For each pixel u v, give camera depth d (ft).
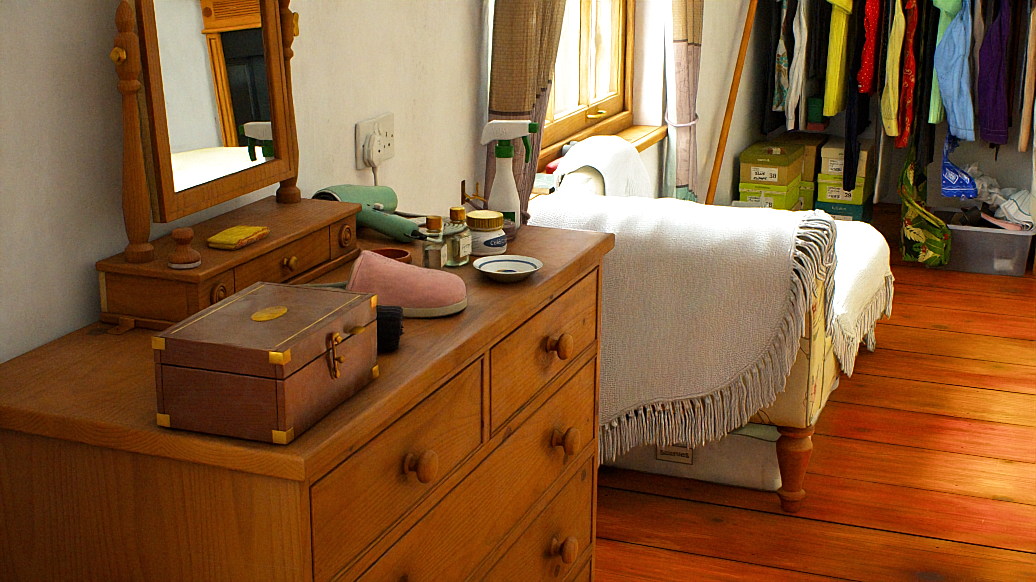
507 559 6.988
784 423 11.130
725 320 10.550
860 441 12.878
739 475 11.822
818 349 11.032
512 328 6.689
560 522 7.730
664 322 10.727
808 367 10.937
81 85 6.116
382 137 8.833
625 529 11.097
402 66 9.061
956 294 17.553
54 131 5.983
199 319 5.133
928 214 17.994
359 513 5.368
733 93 17.338
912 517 11.324
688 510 11.443
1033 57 17.355
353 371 5.338
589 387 7.966
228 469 4.980
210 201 6.494
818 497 11.692
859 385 14.326
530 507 7.225
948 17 17.635
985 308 16.975
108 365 5.688
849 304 12.269
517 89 10.098
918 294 17.539
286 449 4.866
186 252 6.046
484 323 6.273
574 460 7.820
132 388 5.433
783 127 20.303
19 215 5.833
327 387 5.139
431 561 6.080
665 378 10.846
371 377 5.501
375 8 8.625
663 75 14.900
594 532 8.348
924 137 18.550
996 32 17.224
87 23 6.107
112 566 5.294
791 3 19.013
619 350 10.925
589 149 11.670
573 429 7.408
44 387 5.433
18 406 5.233
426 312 6.318
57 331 6.142
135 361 5.739
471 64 10.100
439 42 9.550
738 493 11.763
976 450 12.680
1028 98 17.506
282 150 7.078
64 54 5.988
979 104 17.603
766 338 10.483
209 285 6.092
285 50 7.090
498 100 10.136
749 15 17.811
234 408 4.906
